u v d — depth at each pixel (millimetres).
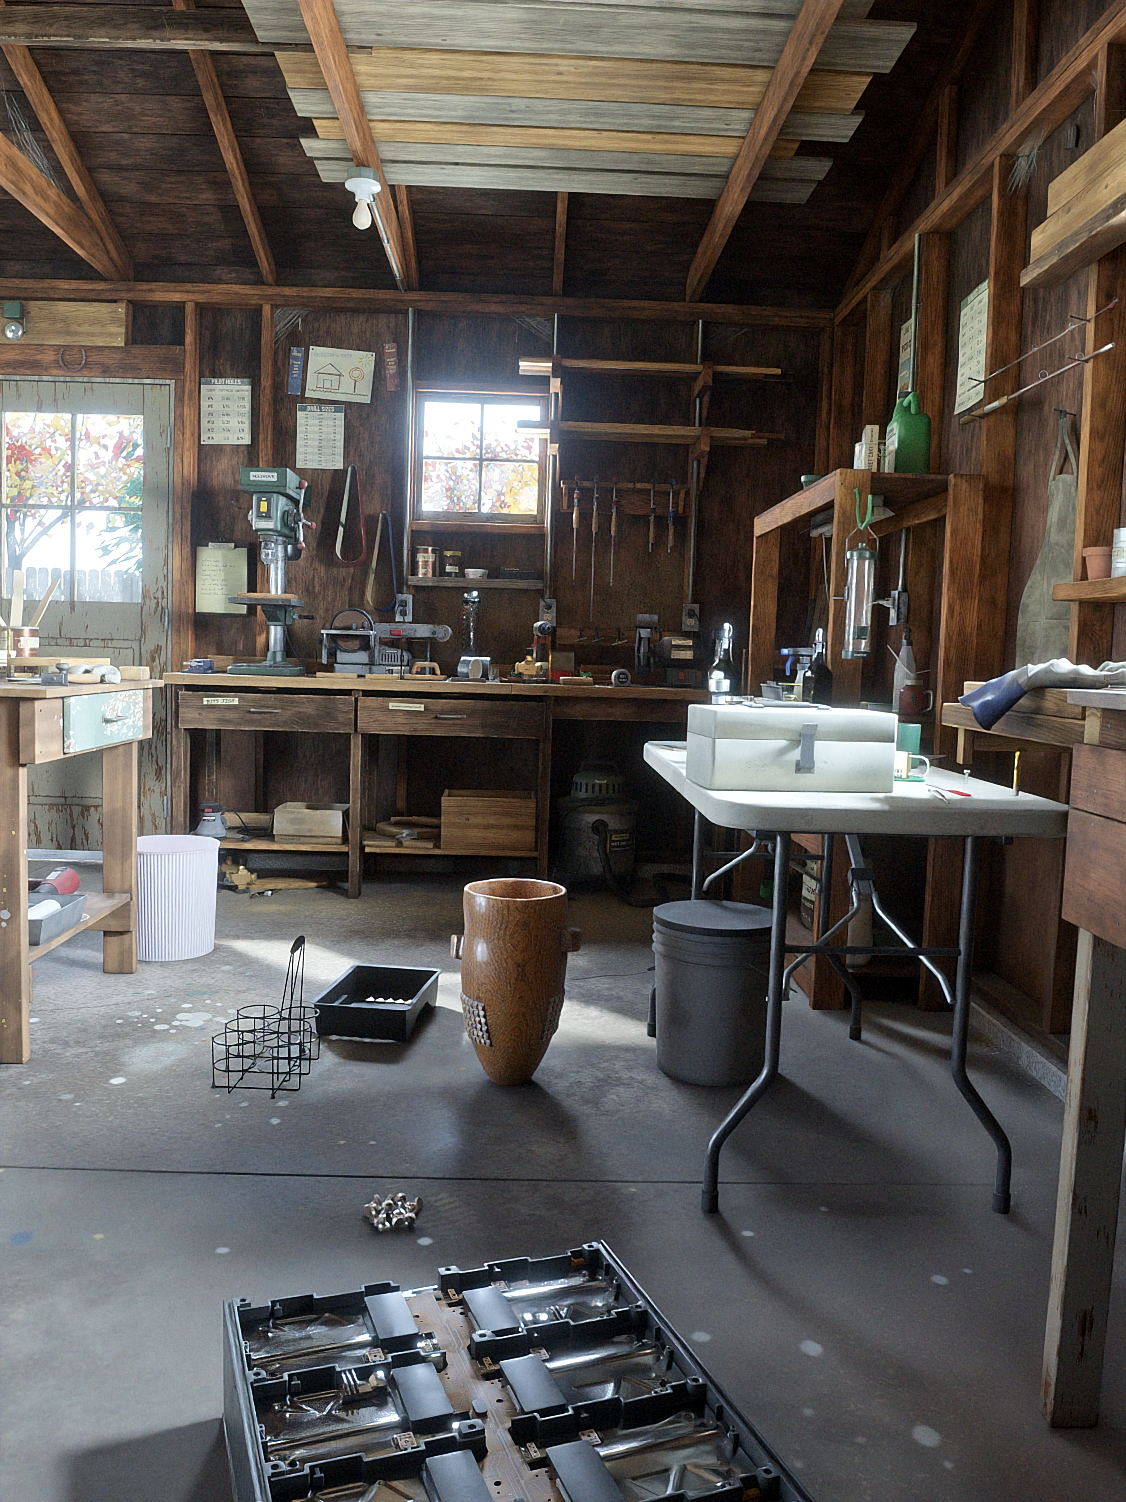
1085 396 2627
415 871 4983
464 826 4421
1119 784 1298
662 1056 2677
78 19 3082
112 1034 2802
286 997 3153
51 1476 1298
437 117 3522
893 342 4353
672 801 5123
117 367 4808
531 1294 1476
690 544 4947
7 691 2489
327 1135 2270
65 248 4765
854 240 4635
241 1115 2350
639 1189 2084
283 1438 1188
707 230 4352
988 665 3263
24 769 2546
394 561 4999
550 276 4916
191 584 4911
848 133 3533
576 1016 3075
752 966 2556
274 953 3597
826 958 3182
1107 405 2608
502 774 5088
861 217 4500
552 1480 1140
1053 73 2813
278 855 4957
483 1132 2311
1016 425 3213
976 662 3262
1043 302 3056
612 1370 1326
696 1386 1270
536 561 5019
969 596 3114
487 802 4418
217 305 4850
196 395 4883
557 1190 2070
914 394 3280
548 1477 1145
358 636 4555
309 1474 1119
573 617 5044
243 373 4914
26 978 2583
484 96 3377
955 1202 2062
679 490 4865
